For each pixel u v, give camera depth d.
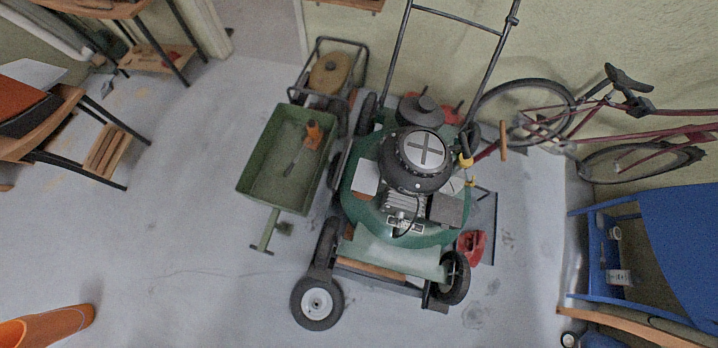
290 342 1.079
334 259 0.783
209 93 1.663
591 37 0.740
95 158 1.175
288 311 1.138
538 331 1.107
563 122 0.998
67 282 1.042
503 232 1.346
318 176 1.026
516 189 1.465
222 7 2.170
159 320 1.050
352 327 1.123
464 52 1.174
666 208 0.740
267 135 1.078
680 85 0.772
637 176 1.047
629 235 1.079
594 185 1.503
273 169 1.115
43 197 1.250
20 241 1.120
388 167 0.544
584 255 1.292
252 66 1.784
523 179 1.498
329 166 1.210
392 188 0.572
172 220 1.280
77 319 0.892
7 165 1.342
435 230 0.655
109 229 1.216
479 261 0.874
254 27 2.000
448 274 0.640
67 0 0.976
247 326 1.094
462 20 0.624
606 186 1.366
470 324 1.138
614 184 1.286
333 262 0.767
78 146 1.446
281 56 1.837
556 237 1.342
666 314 0.683
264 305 1.142
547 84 0.839
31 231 1.148
